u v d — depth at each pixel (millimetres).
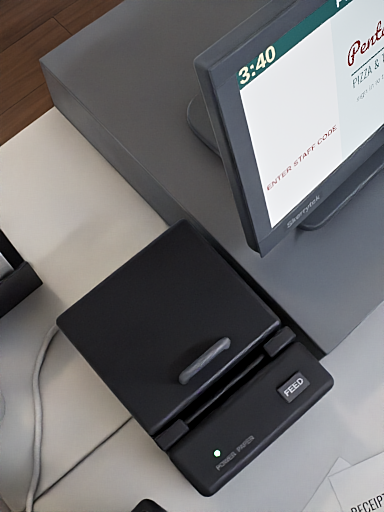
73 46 669
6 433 647
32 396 659
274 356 533
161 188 629
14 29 1885
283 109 463
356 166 586
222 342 514
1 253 645
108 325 537
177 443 511
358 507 626
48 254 707
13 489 630
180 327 537
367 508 626
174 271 552
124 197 729
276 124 468
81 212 723
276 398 520
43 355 668
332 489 633
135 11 684
